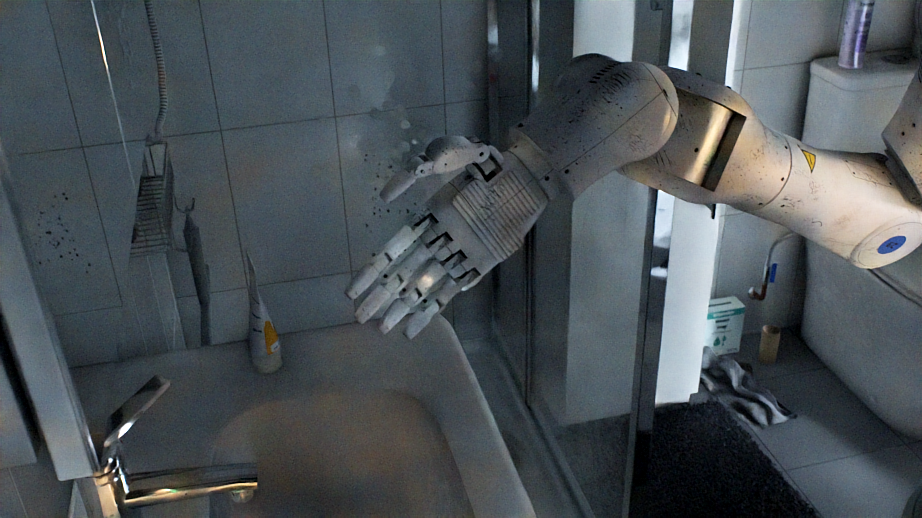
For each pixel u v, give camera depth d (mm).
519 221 733
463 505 956
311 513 1096
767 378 2452
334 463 1120
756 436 2253
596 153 705
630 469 1506
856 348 2324
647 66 699
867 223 881
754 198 811
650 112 706
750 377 2409
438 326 1199
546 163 717
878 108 2158
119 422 802
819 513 2024
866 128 2179
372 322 1212
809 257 2423
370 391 1097
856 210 865
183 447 1007
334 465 1121
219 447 1025
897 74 2121
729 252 2480
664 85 703
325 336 1187
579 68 748
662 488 2087
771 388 2414
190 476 824
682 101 738
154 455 997
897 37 2279
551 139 704
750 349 2569
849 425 2276
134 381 1115
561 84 757
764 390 2353
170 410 1064
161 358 1156
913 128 832
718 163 767
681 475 2117
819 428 2270
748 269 2525
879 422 2281
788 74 2253
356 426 1113
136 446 1011
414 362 1132
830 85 2170
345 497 1113
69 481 946
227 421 1048
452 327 1203
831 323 2415
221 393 1090
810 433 2255
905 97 843
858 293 2212
